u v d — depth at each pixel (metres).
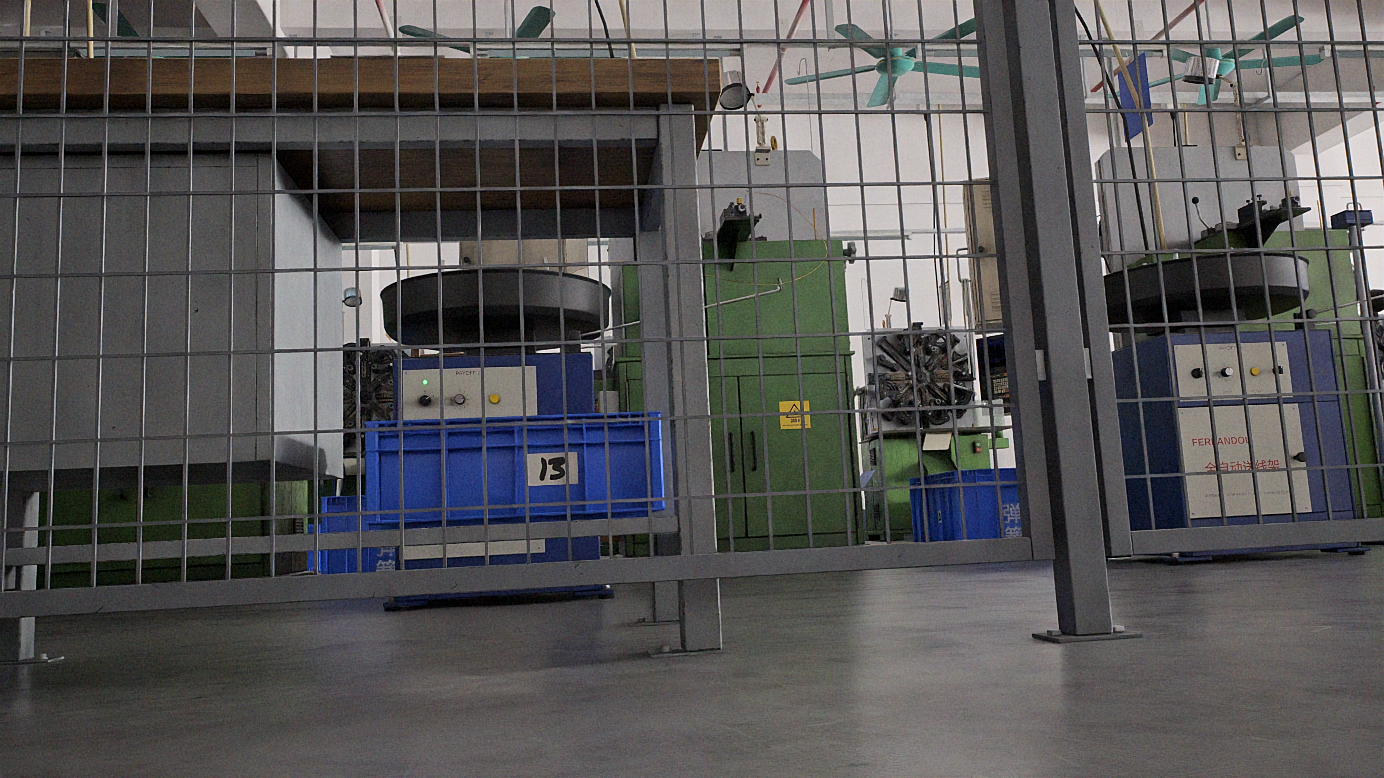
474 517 1.493
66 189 1.447
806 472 1.373
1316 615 1.501
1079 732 0.796
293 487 3.984
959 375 8.418
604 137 1.506
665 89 1.478
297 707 1.121
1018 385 1.406
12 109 1.421
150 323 1.434
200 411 1.425
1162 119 11.980
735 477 3.869
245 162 1.479
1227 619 1.508
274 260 1.336
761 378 1.384
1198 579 2.326
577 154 1.702
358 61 1.436
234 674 1.452
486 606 2.644
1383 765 0.654
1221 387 2.957
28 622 1.789
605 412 1.355
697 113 1.422
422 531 1.391
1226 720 0.812
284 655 1.678
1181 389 2.943
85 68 1.394
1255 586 2.059
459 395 2.703
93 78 1.393
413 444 1.510
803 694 1.037
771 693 1.054
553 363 2.762
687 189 1.498
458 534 1.396
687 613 1.414
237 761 0.848
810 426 3.926
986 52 1.470
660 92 1.478
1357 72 10.576
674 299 1.473
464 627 2.041
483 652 1.572
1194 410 2.934
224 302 1.449
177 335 1.436
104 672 1.562
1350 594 1.793
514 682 1.229
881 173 11.514
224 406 1.430
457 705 1.079
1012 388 1.420
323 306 1.775
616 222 1.985
